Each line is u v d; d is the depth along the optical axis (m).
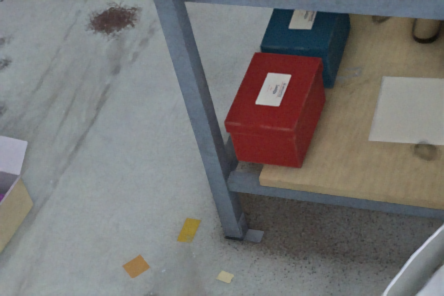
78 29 3.043
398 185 2.153
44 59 2.983
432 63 2.365
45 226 2.565
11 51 3.035
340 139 2.267
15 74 2.964
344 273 2.307
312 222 2.417
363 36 2.466
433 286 1.355
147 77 2.851
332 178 2.199
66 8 3.119
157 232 2.485
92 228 2.532
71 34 3.034
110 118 2.773
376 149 2.228
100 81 2.877
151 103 2.780
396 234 2.350
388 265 2.299
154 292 2.371
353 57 2.426
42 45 3.026
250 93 2.239
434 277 1.364
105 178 2.633
